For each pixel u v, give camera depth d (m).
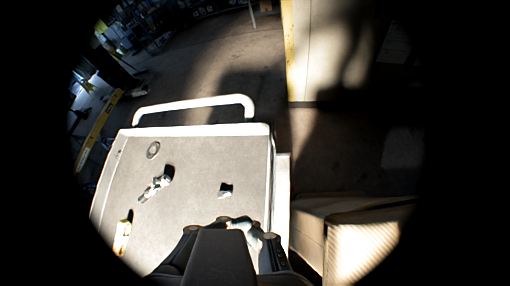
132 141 0.392
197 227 0.083
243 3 3.091
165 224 0.242
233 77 1.733
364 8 0.489
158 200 0.273
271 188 0.241
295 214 0.603
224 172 0.275
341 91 1.011
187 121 1.544
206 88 1.753
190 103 0.348
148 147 0.354
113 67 1.903
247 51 1.976
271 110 1.349
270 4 2.071
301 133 1.163
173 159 0.319
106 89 3.092
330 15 0.572
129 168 0.340
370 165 0.892
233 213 0.232
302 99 1.184
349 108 1.157
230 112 1.455
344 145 1.022
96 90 3.494
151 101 1.969
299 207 0.578
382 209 0.194
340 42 0.684
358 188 0.844
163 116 1.703
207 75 1.899
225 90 1.644
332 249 0.168
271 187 0.241
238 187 0.254
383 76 0.787
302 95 1.141
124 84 2.158
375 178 0.838
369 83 0.874
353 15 0.536
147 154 0.342
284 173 0.260
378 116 1.052
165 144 0.349
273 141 0.255
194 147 0.322
